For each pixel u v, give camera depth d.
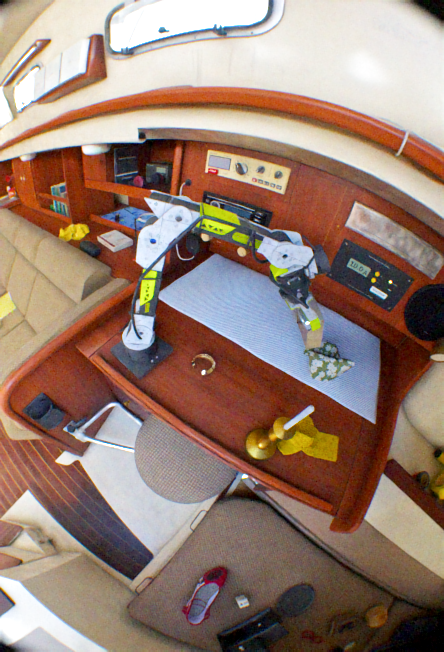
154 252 0.391
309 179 0.482
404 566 0.279
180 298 0.859
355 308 0.877
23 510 0.645
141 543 0.712
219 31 0.154
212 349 0.715
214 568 0.464
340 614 0.241
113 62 0.270
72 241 1.020
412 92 0.110
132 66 0.276
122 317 0.756
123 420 1.041
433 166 0.156
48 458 0.903
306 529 0.579
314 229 0.560
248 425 0.555
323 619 0.243
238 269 1.058
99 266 0.806
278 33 0.137
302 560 0.486
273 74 0.213
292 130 0.287
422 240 0.376
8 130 0.670
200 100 0.276
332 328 0.862
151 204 0.322
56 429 0.716
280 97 0.215
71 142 0.570
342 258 0.557
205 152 0.575
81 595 0.284
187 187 0.694
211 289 0.922
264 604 0.350
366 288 0.560
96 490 0.860
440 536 0.239
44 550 0.475
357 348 0.801
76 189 1.040
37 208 1.345
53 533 0.620
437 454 0.429
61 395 0.681
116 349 0.644
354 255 0.530
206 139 0.496
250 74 0.229
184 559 0.492
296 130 0.283
